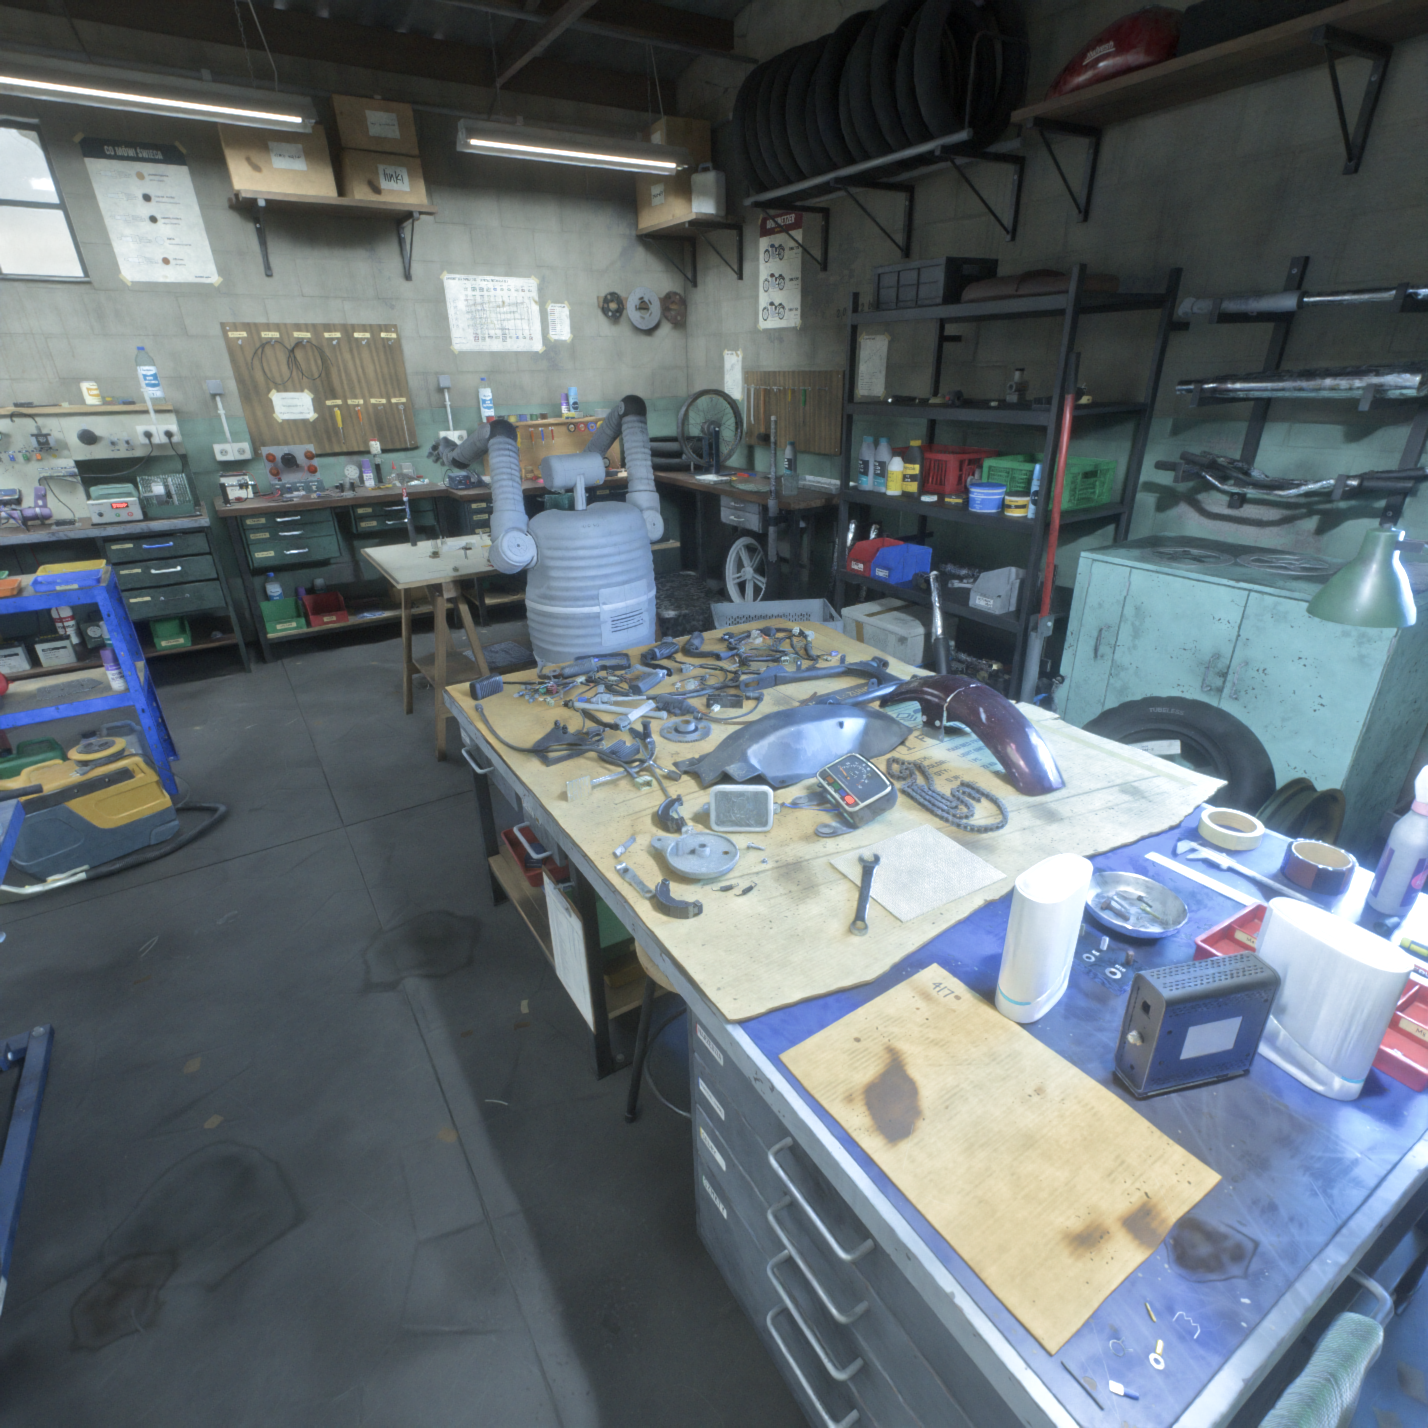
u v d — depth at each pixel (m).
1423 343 2.419
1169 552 2.729
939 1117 0.938
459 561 3.311
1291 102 2.555
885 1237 0.841
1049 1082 0.980
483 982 2.165
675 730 1.891
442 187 4.658
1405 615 1.211
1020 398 3.242
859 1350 0.984
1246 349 2.804
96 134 3.855
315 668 4.459
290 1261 1.512
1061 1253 0.798
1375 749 2.337
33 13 3.635
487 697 2.127
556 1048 1.951
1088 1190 0.856
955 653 3.491
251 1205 1.614
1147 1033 0.933
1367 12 2.087
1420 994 1.085
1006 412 2.868
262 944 2.333
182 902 2.527
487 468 5.244
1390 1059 0.982
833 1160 0.899
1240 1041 0.955
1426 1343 1.362
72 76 3.078
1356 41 2.236
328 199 4.067
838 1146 0.911
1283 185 2.616
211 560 4.126
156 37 3.856
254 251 4.301
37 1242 1.565
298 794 3.145
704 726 1.923
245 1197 1.630
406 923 2.402
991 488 3.053
